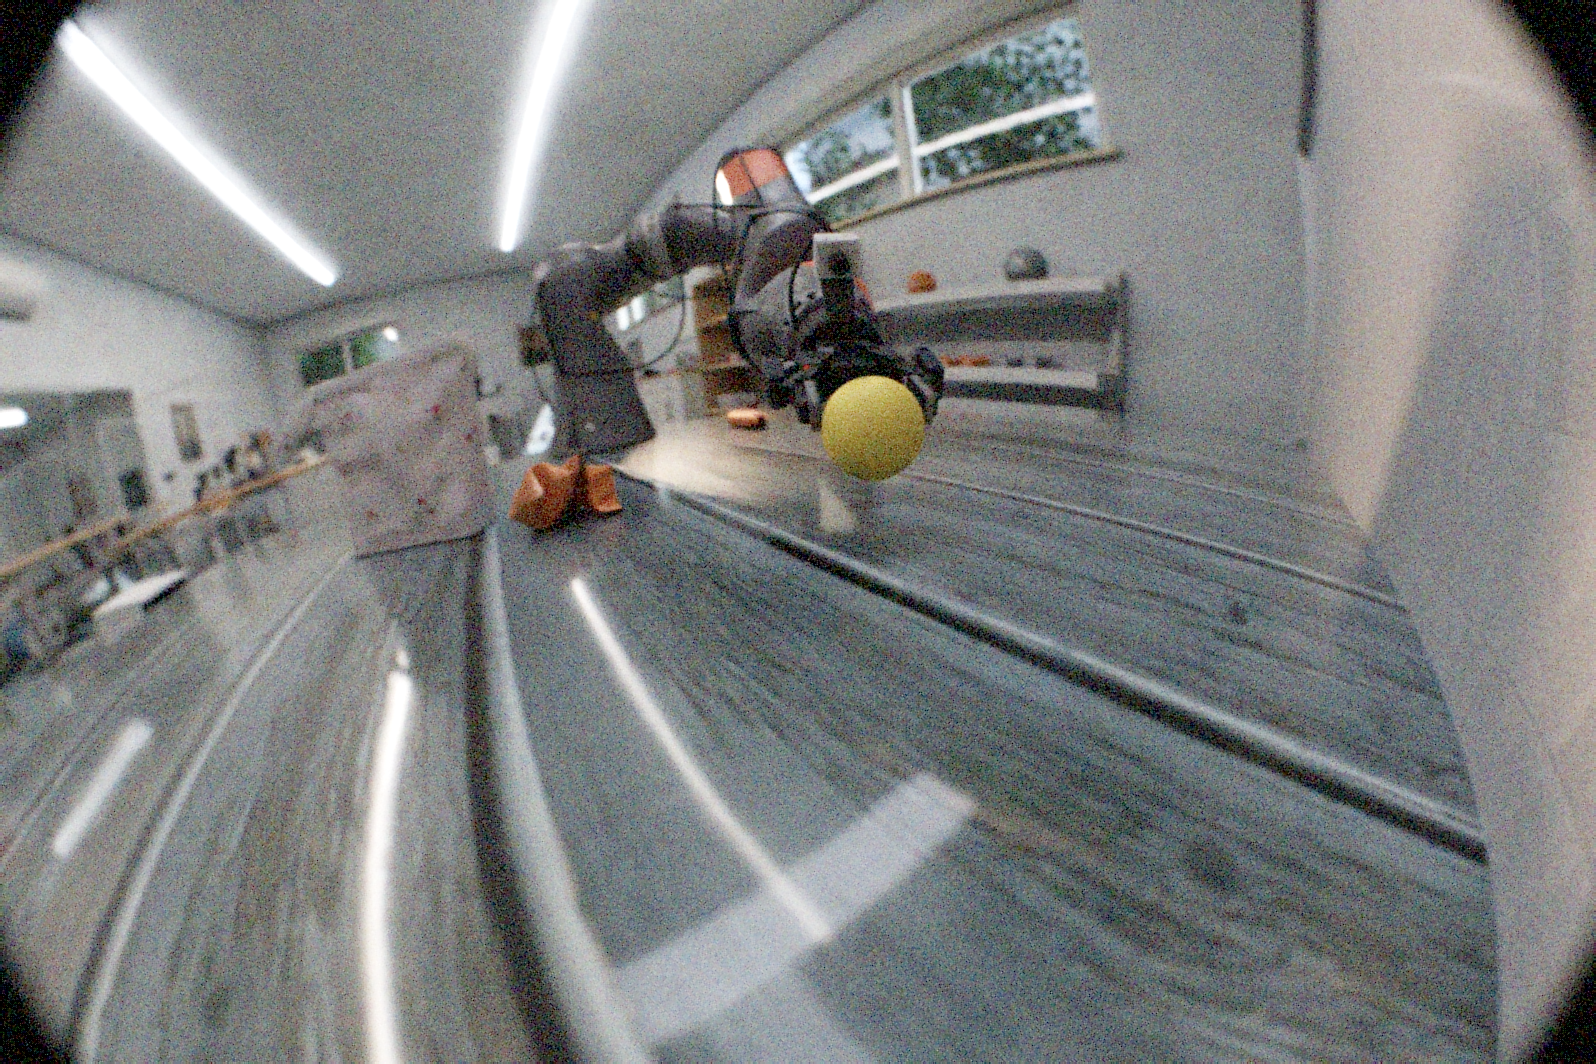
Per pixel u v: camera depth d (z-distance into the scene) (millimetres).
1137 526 275
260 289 2528
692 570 271
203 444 2238
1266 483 354
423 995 54
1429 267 85
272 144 1030
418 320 4913
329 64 793
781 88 2195
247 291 2390
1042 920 73
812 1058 54
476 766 127
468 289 5226
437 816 105
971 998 61
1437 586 94
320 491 4310
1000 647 173
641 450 771
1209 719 114
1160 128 921
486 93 1668
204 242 1316
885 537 294
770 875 95
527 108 1990
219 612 255
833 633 196
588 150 2831
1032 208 1470
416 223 3028
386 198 2353
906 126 1877
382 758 124
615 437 836
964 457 505
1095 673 149
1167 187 1019
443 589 272
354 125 1344
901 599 218
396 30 846
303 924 57
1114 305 1321
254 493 2004
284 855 74
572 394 806
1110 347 1461
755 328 456
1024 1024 53
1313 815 68
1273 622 150
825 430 265
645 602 236
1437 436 103
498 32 1191
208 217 1137
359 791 107
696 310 3191
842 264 311
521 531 384
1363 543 199
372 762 121
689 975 71
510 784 121
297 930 55
